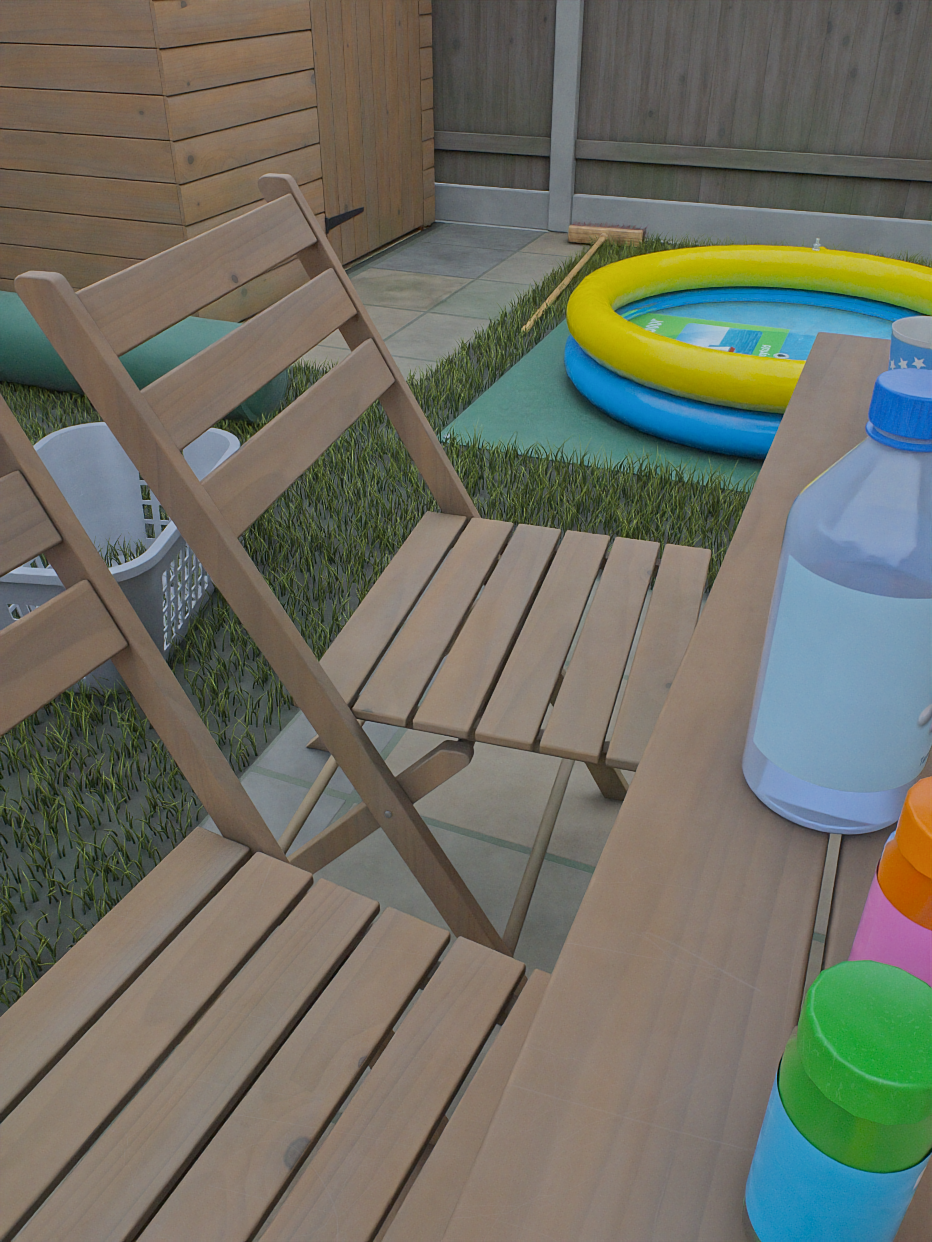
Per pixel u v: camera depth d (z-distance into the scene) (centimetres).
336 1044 69.7
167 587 173.8
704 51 400.2
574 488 240.5
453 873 107.2
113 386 85.9
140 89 289.1
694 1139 35.2
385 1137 64.3
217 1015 71.7
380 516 217.6
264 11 318.9
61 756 161.8
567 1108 36.2
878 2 371.2
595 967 41.1
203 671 179.1
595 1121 35.8
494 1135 35.4
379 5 380.7
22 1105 66.2
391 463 244.6
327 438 110.3
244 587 93.4
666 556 125.0
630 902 43.9
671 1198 33.6
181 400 92.0
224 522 91.9
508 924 117.6
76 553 76.9
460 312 355.2
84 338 84.2
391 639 111.2
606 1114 36.0
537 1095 36.6
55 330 84.6
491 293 374.4
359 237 403.0
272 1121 65.2
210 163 310.2
